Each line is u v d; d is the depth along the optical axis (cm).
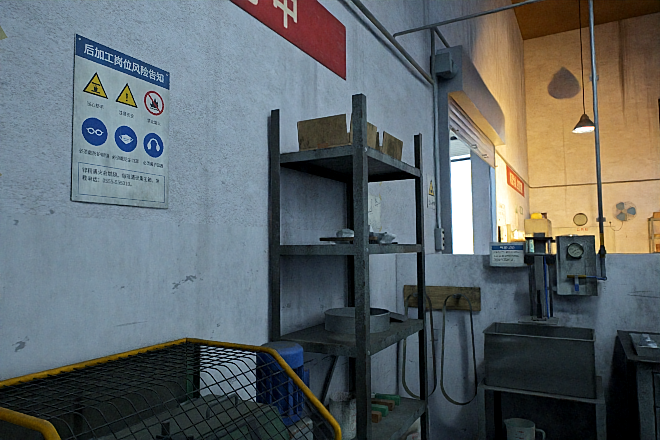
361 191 163.3
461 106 450.9
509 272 270.4
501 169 729.4
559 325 256.5
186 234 145.2
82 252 114.8
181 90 145.7
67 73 113.3
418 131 359.4
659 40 982.5
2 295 98.7
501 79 768.7
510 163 826.4
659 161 972.0
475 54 577.1
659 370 178.0
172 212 140.5
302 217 205.7
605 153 1020.2
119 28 126.7
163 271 136.7
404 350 287.8
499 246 266.7
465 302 279.8
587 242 245.4
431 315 282.2
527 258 250.4
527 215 1046.7
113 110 123.6
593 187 1028.1
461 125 459.4
